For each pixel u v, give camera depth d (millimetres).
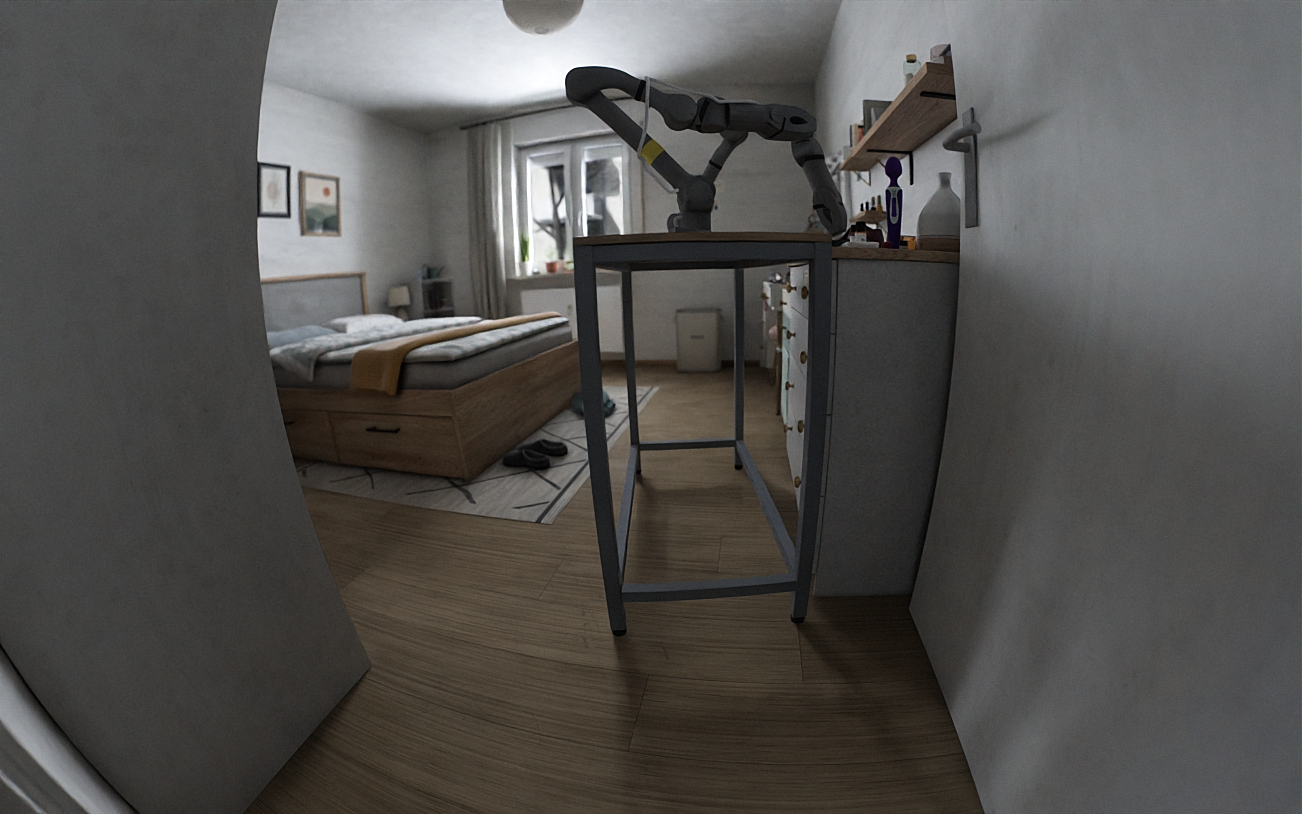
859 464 973
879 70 1615
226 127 433
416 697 727
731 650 915
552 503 1596
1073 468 444
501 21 2123
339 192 2832
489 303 3946
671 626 997
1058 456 478
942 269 842
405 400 1696
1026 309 555
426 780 548
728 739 689
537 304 4016
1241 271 192
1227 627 178
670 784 600
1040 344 524
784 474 1818
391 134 3316
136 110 256
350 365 1770
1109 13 260
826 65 2729
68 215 196
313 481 1679
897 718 691
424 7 1780
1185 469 265
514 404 2153
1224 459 217
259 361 582
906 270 855
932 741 624
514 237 3992
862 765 605
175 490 406
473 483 1746
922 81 821
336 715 629
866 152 1454
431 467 1764
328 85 2300
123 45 188
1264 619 141
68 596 186
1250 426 190
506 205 3921
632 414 1789
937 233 875
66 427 224
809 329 833
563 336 2816
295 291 2491
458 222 4021
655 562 1257
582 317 777
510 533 1395
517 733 683
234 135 454
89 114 181
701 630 982
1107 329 384
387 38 1979
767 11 2220
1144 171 290
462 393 1716
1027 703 448
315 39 1697
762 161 3551
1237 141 163
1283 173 126
